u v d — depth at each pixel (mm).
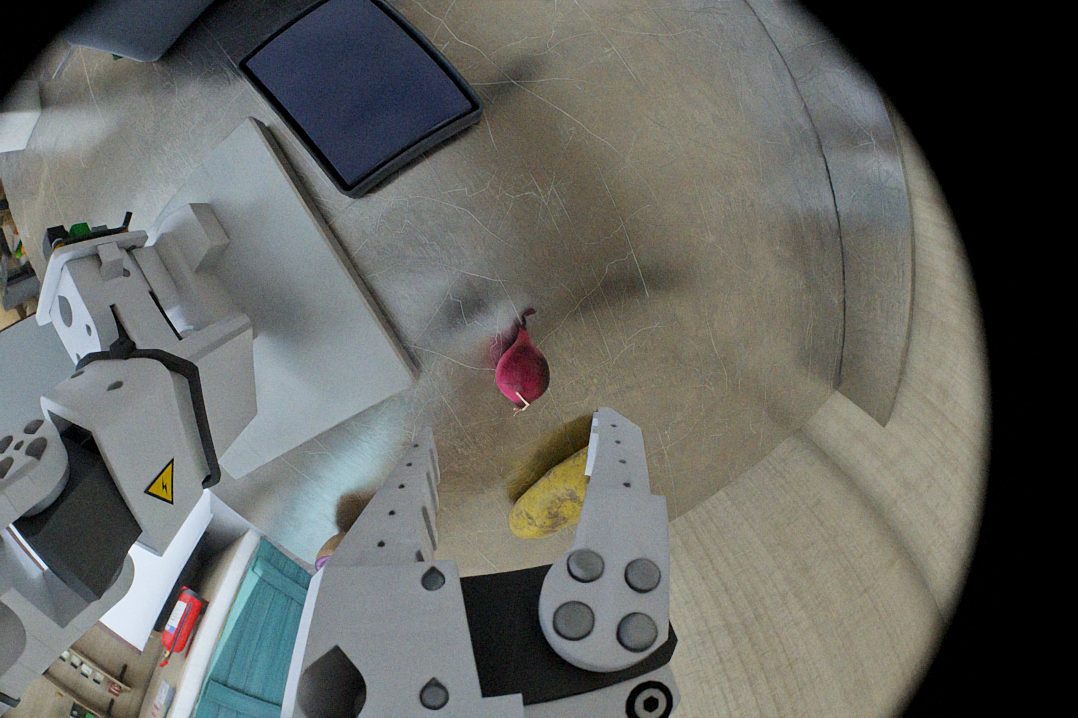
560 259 137
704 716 156
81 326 59
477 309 152
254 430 173
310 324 139
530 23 66
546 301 149
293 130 90
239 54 64
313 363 150
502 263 139
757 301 136
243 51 63
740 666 169
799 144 63
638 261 134
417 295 148
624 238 128
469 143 107
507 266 140
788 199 91
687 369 167
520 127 102
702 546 309
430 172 115
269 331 140
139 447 53
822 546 172
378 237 132
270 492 225
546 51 76
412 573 52
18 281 473
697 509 349
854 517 148
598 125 97
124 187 92
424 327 157
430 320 155
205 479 92
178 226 93
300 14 51
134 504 51
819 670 87
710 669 194
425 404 182
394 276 143
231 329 95
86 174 74
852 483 169
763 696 122
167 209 98
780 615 171
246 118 81
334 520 241
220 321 99
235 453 183
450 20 67
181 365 66
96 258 59
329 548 212
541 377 142
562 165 111
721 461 212
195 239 98
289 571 1788
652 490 226
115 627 593
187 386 73
